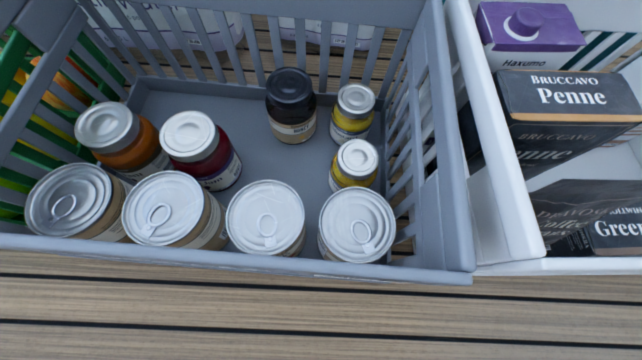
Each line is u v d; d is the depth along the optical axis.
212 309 0.327
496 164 0.195
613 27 0.306
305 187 0.384
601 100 0.225
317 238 0.331
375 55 0.335
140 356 0.306
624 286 0.361
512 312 0.342
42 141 0.275
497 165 0.194
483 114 0.210
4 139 0.241
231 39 0.329
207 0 0.284
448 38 0.274
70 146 0.343
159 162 0.342
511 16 0.254
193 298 0.331
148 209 0.255
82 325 0.314
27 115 0.258
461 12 0.244
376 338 0.324
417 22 0.284
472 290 0.350
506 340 0.330
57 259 0.340
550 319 0.341
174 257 0.151
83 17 0.306
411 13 0.279
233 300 0.332
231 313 0.326
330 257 0.284
